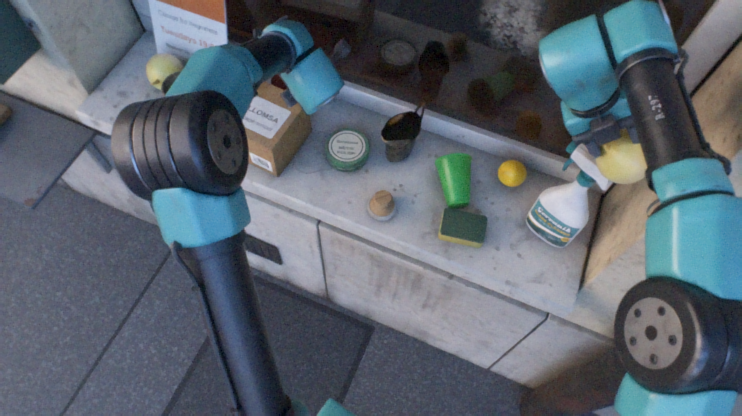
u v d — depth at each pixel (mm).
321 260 1552
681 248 489
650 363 490
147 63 1209
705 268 477
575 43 634
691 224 488
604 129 712
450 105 1197
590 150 789
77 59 1195
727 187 496
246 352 599
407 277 1373
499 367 1703
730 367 454
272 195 1161
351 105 1259
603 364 1149
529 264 1077
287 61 775
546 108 2307
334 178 1162
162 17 1217
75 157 1366
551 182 1171
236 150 552
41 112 1425
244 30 2409
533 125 2261
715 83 785
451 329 1580
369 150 1200
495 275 1064
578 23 645
